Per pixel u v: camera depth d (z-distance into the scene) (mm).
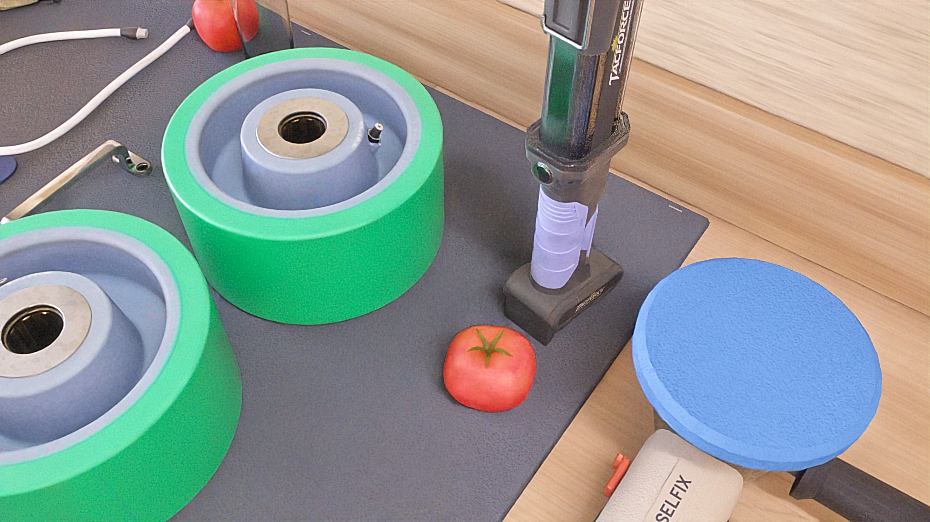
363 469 553
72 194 710
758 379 464
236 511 535
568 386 594
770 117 628
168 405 464
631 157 724
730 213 698
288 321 614
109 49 835
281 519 532
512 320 626
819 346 477
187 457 504
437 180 601
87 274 568
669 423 462
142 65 809
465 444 565
